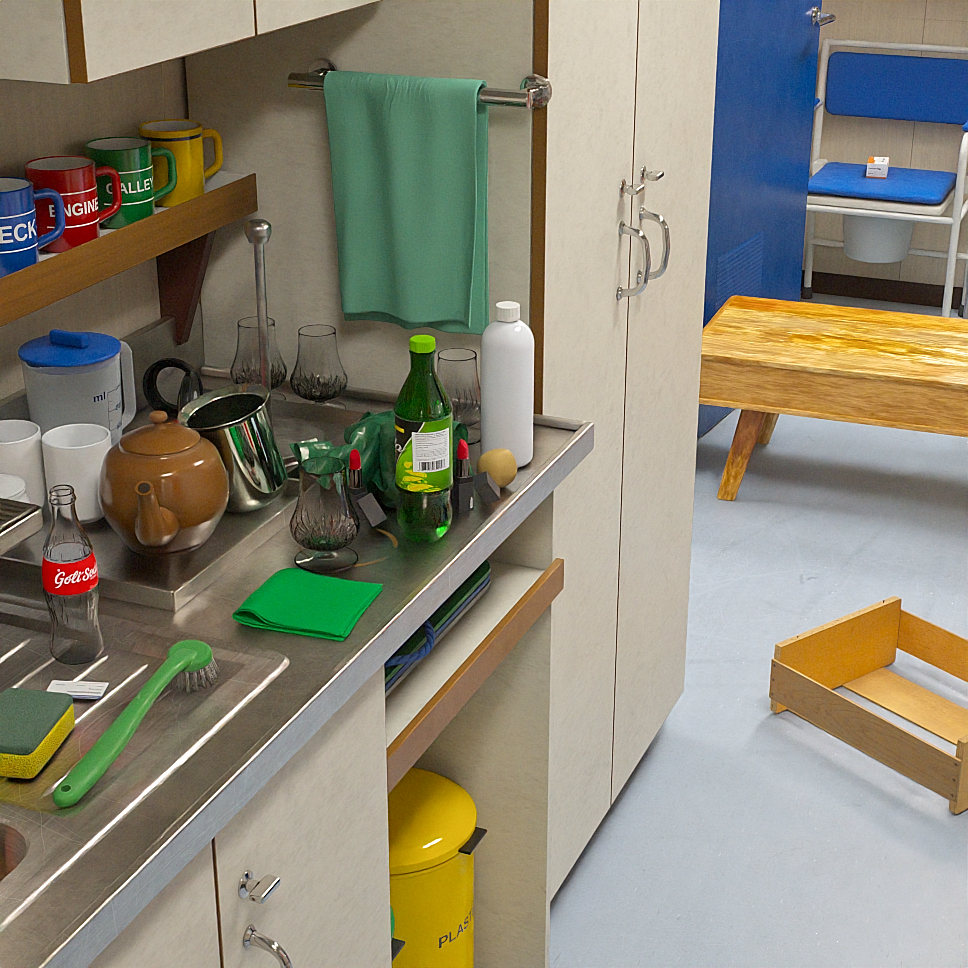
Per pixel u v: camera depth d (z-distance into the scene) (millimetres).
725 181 4451
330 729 1686
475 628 2156
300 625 1720
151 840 1391
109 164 2058
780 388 4094
